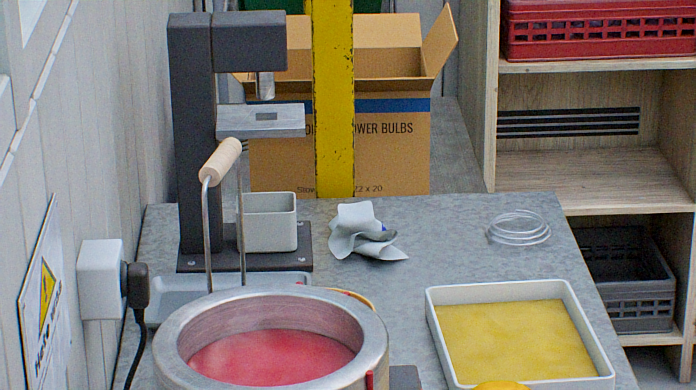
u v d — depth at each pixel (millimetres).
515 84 3422
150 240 2033
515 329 1769
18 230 1157
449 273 1930
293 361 1431
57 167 1357
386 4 3464
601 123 3468
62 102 1403
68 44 1454
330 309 1455
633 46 3060
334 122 2147
